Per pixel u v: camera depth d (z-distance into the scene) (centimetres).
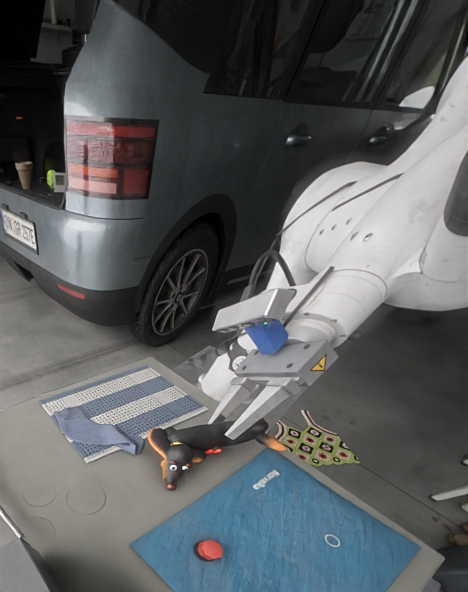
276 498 32.9
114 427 38.8
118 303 133.6
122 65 73.0
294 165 119.6
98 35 71.4
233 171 106.8
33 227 125.0
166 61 74.4
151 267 123.9
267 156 109.3
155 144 86.0
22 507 32.3
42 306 213.9
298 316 26.6
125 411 42.7
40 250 132.7
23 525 30.9
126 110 78.4
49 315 205.1
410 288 23.1
